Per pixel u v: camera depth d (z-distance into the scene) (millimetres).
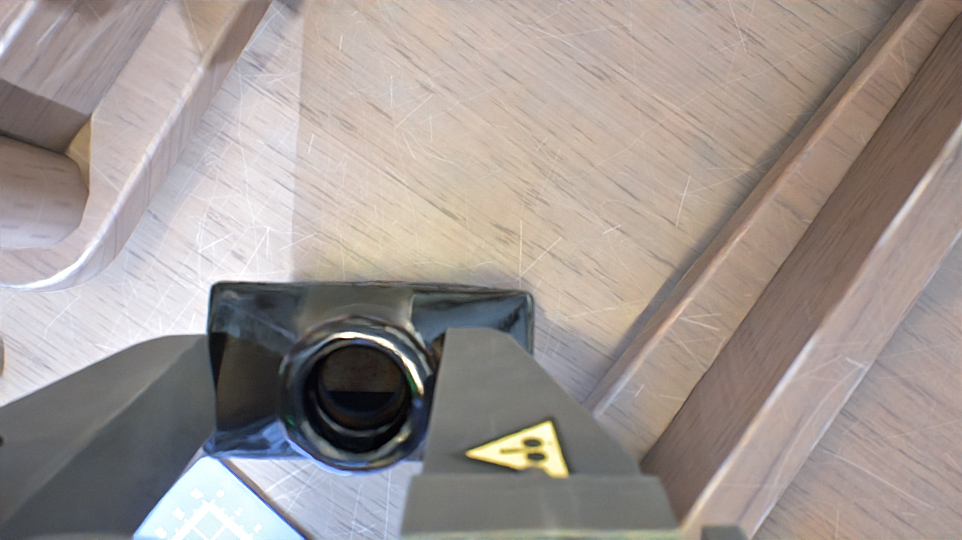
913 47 238
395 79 278
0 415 129
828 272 199
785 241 234
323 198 275
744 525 180
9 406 133
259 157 274
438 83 278
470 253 277
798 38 286
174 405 149
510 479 93
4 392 267
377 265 275
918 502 233
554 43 281
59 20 187
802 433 181
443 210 277
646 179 281
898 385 234
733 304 232
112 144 224
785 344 193
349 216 275
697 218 282
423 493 90
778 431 181
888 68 238
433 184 277
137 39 222
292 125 275
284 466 271
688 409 223
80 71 207
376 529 272
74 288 269
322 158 275
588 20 282
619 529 82
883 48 239
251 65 275
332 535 271
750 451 180
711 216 282
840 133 236
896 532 233
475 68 279
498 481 92
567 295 278
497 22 280
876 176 212
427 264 276
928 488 234
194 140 273
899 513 233
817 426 182
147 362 150
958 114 191
